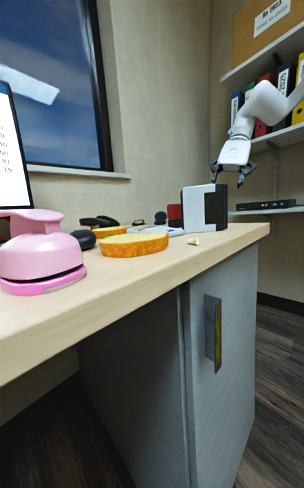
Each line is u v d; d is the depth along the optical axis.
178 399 0.360
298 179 1.216
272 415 0.742
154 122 1.127
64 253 0.178
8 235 0.661
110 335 0.551
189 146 1.403
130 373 0.495
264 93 0.577
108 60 0.955
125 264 0.242
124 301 0.177
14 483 0.628
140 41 1.010
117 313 0.172
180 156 1.334
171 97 1.219
